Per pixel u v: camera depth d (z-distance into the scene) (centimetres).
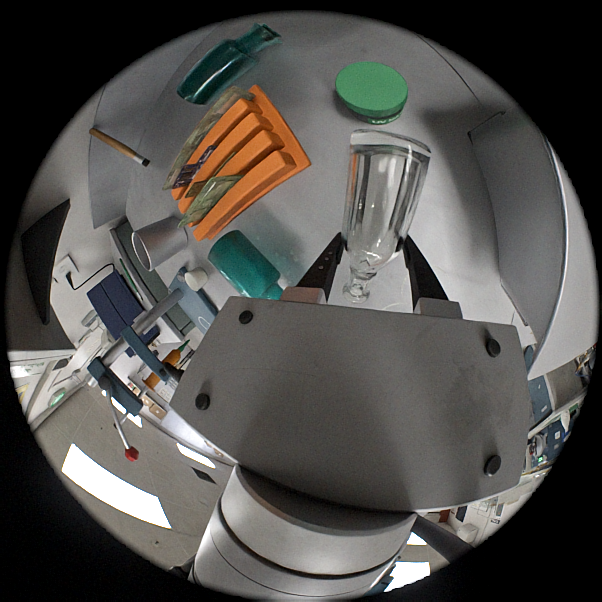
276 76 5.6
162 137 11.7
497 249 8.0
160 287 40.8
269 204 15.1
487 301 10.8
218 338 6.3
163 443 230.8
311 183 12.4
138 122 8.0
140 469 90.5
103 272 42.0
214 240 20.9
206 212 15.0
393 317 5.0
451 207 8.7
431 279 6.9
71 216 10.7
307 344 5.2
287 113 8.5
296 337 5.5
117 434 113.1
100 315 32.3
